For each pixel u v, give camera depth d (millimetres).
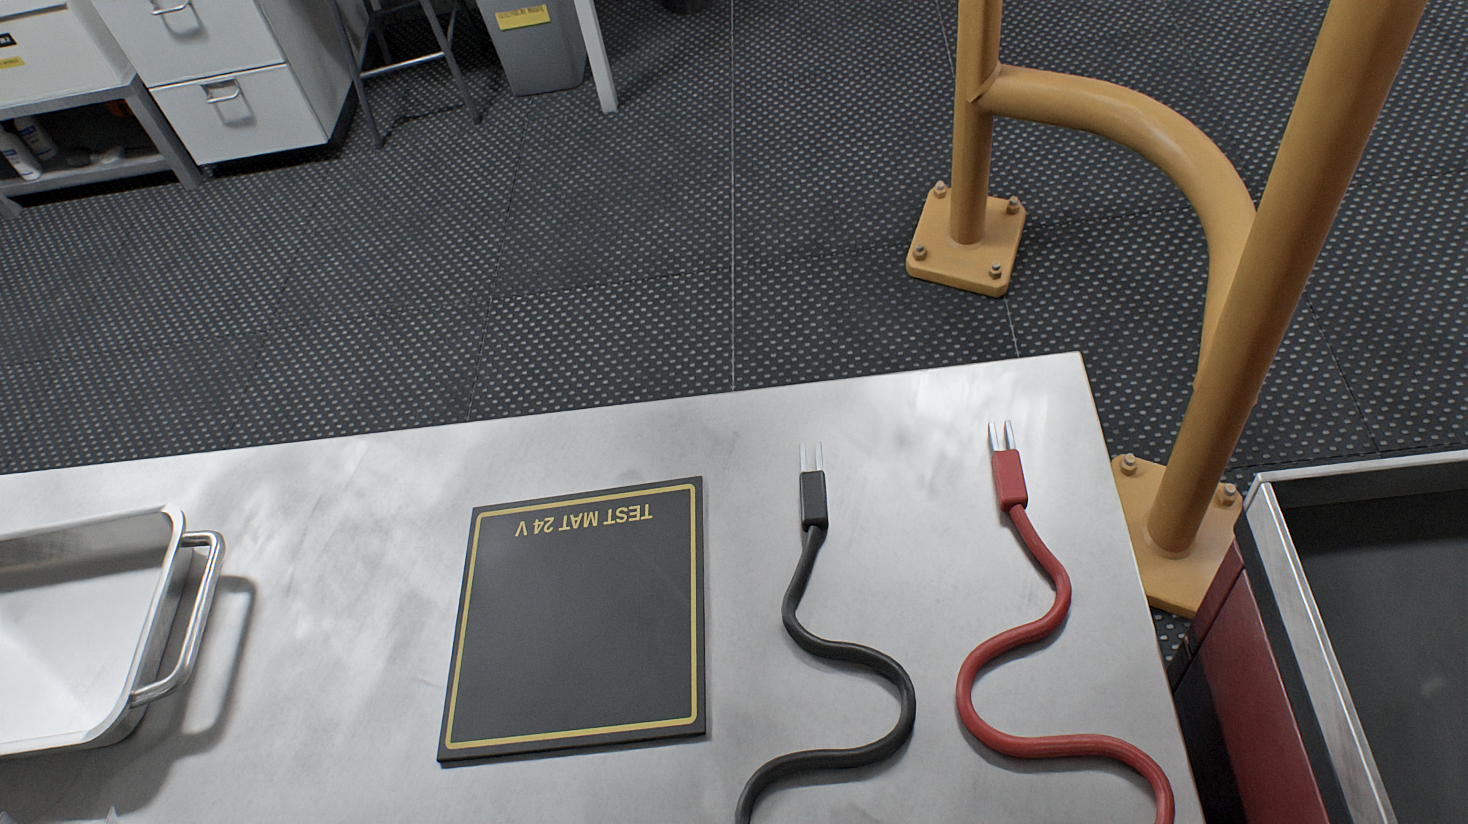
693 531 584
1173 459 1345
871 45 2403
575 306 2044
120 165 2572
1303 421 1590
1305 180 933
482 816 508
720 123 2322
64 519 683
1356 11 808
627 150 2323
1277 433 1586
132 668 563
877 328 1867
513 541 602
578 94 2495
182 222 2474
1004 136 2125
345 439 682
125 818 541
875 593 545
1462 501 430
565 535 598
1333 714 373
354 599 602
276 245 2347
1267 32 2181
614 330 1984
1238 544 455
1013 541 549
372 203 2378
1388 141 1922
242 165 2576
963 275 1864
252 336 2168
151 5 2165
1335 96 863
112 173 2534
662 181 2233
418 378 2001
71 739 541
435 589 596
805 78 2369
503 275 2140
